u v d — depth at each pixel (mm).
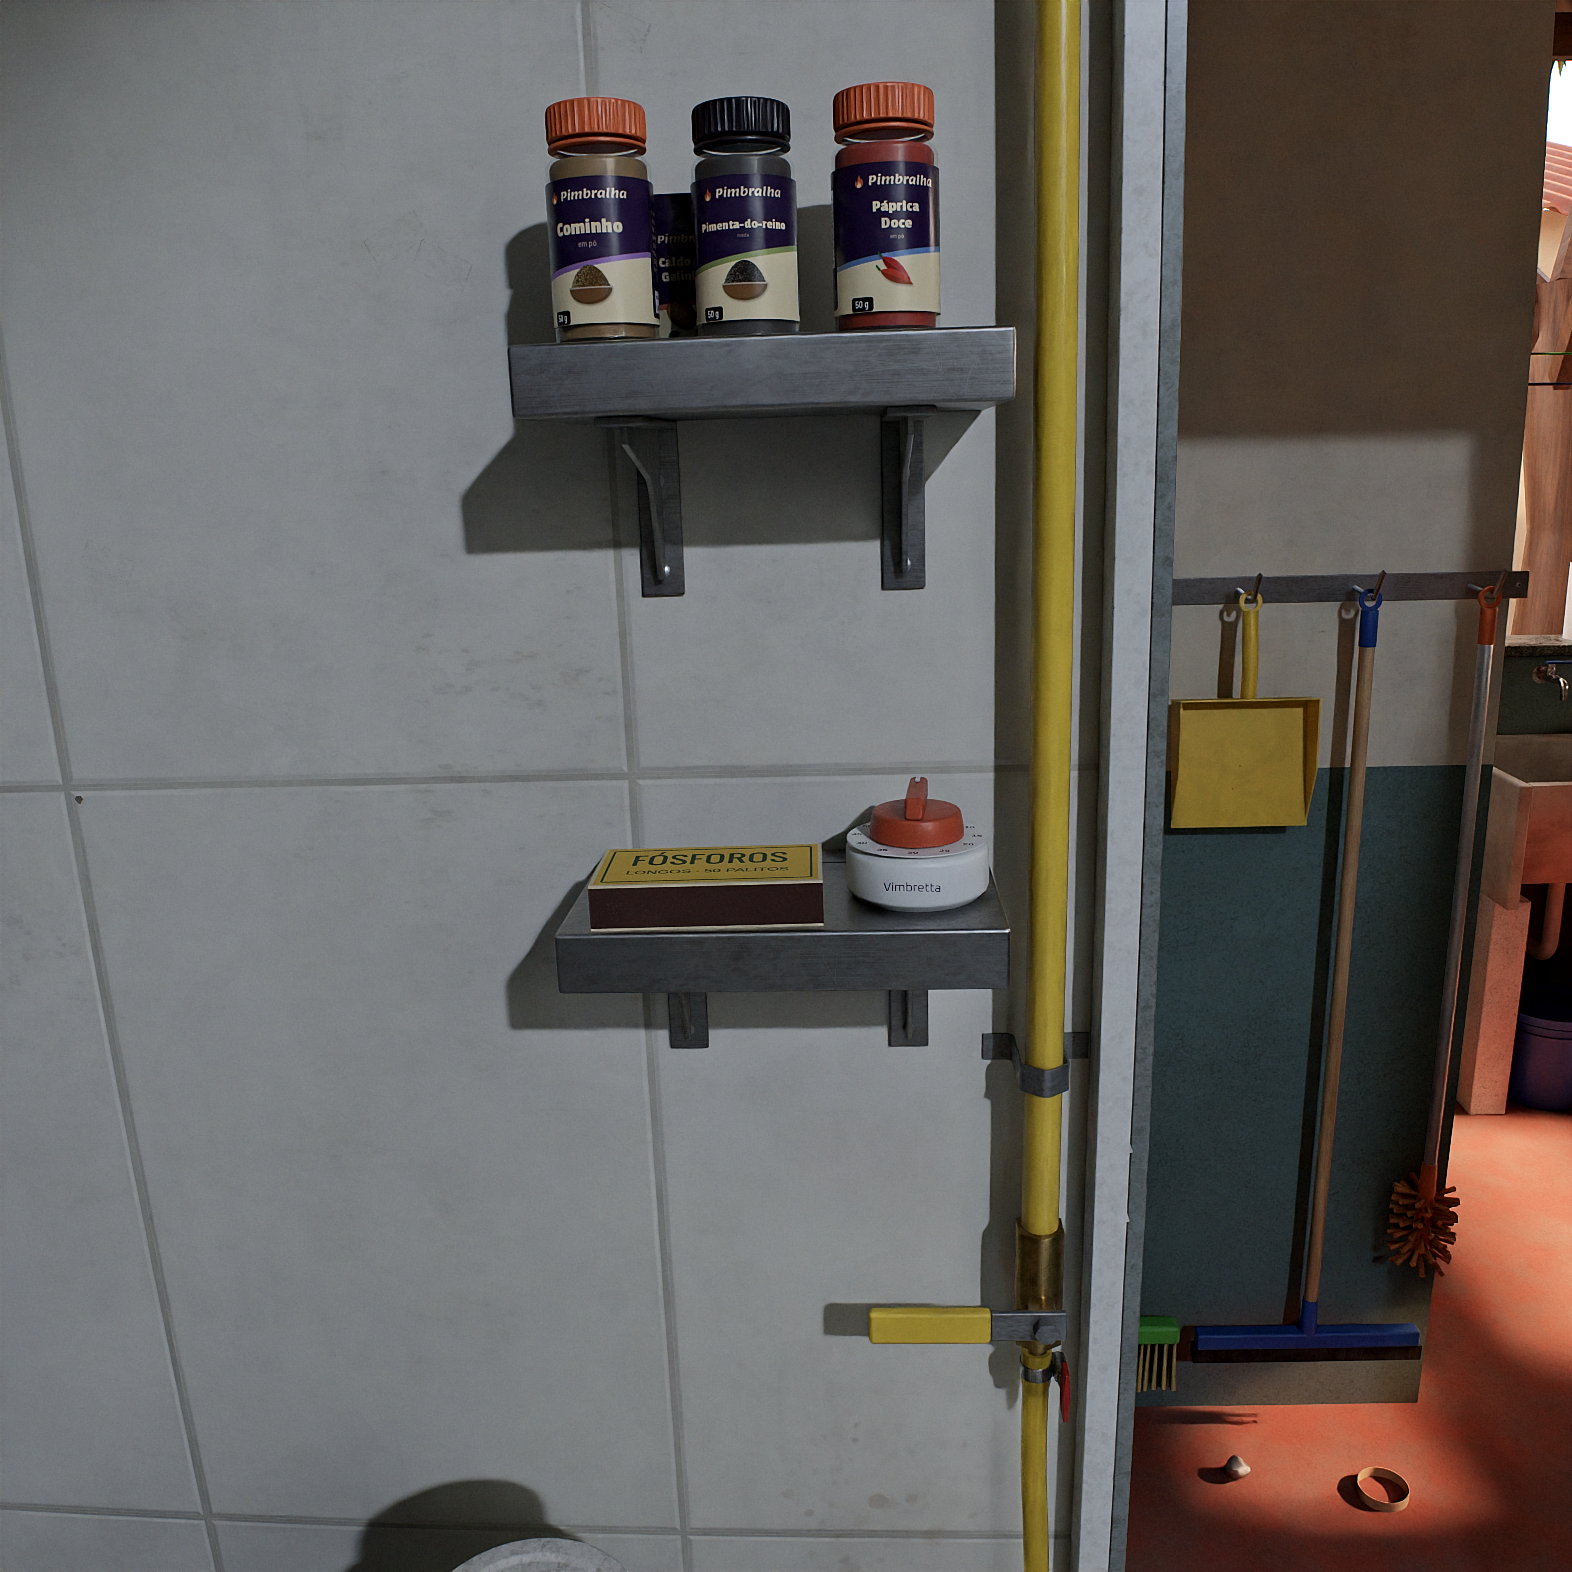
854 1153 767
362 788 725
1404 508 1854
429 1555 861
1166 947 2039
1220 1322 2205
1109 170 626
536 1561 616
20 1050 779
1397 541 1866
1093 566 675
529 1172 781
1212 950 2037
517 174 641
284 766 725
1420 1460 2097
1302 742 1897
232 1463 850
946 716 699
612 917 603
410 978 753
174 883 746
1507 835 2972
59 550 700
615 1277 797
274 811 732
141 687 717
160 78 637
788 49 620
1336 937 2021
